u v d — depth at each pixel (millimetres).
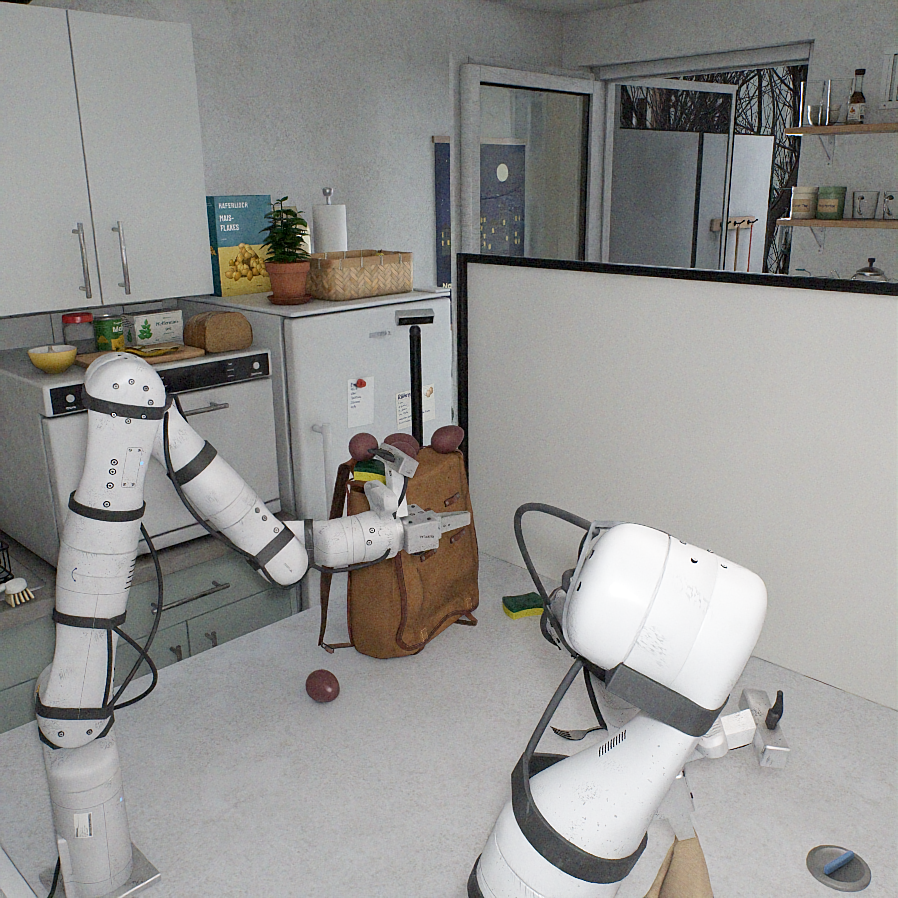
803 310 1623
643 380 1900
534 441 2160
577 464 2079
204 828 1376
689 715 521
